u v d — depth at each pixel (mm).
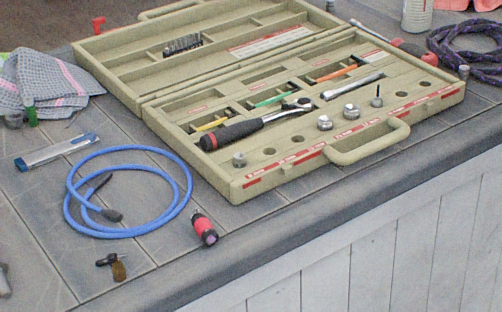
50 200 1020
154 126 1130
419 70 1216
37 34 3488
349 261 1135
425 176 1073
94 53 1361
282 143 1059
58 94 1203
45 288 883
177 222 971
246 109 1177
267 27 1391
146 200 1012
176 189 1018
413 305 1319
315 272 1096
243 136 1077
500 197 1317
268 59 1252
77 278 894
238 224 963
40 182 1055
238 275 931
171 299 879
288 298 1088
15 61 1217
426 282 1308
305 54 1282
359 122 1096
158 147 1116
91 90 1235
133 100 1167
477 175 1206
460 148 1095
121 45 1386
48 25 3565
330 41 1309
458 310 1432
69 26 3548
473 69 1237
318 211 980
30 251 937
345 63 1271
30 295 874
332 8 1470
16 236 962
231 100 1162
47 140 1143
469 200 1260
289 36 1387
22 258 927
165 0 3761
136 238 949
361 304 1215
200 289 901
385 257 1190
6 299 871
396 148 1089
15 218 992
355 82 1180
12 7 3751
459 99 1173
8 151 1122
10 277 900
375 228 1107
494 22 1383
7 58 1207
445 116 1155
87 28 3524
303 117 1113
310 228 972
